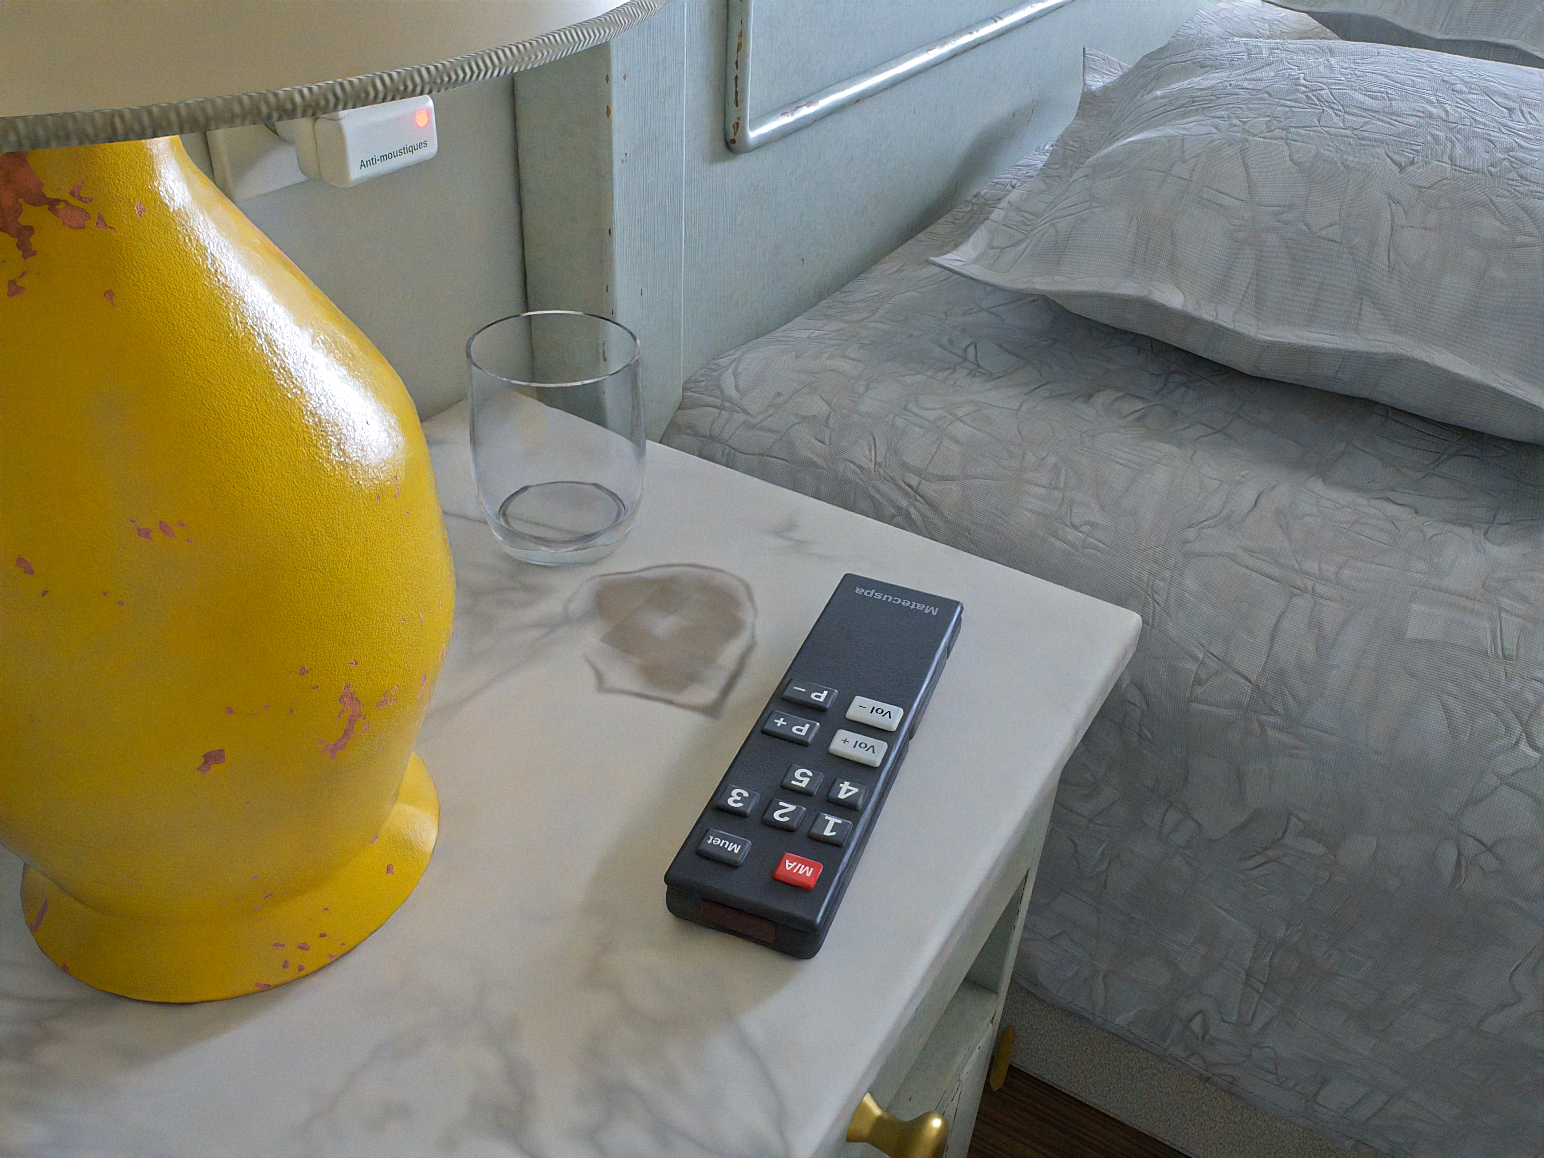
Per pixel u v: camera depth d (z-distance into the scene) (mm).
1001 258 779
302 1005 368
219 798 308
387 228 598
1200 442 724
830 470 711
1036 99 1135
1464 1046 664
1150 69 973
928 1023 487
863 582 516
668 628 515
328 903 375
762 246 803
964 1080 644
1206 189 736
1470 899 616
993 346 811
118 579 274
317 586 300
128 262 274
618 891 407
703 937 394
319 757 320
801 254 851
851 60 821
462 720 467
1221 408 760
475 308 669
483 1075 353
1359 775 612
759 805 414
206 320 284
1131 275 736
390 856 393
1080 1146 1032
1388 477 704
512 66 203
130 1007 365
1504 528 667
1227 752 642
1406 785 603
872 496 701
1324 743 615
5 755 291
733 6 683
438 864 412
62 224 269
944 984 488
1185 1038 765
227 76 174
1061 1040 863
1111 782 702
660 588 537
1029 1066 895
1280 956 699
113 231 273
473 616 516
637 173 645
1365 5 1379
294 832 338
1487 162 713
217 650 289
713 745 463
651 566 549
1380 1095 711
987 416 726
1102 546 659
